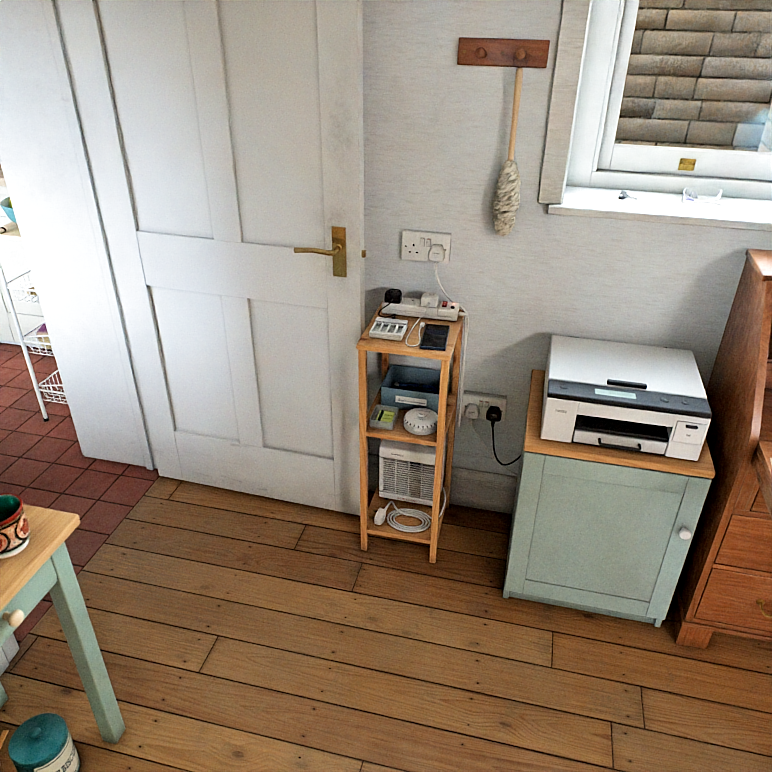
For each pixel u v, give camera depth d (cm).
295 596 212.4
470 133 184.3
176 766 166.4
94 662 156.5
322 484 240.4
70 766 160.8
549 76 172.8
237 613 206.5
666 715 179.3
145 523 239.9
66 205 214.6
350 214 186.0
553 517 189.1
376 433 202.9
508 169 180.1
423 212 198.7
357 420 221.6
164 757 168.3
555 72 170.6
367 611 207.6
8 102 201.2
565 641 199.0
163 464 257.6
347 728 175.3
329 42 165.0
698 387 175.3
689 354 190.7
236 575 219.5
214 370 229.1
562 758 169.1
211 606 208.6
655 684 187.1
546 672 190.0
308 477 240.6
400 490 232.4
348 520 242.2
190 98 183.1
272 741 172.1
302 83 173.0
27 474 262.6
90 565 222.6
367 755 169.2
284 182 188.0
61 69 190.8
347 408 220.2
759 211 182.9
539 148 182.1
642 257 190.3
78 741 171.6
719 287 189.5
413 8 172.2
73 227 218.2
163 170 196.3
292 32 167.4
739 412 170.1
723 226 178.4
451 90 179.9
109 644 196.4
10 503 131.3
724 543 177.0
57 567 138.8
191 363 230.3
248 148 185.8
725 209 184.5
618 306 199.2
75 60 185.1
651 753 170.4
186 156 192.1
